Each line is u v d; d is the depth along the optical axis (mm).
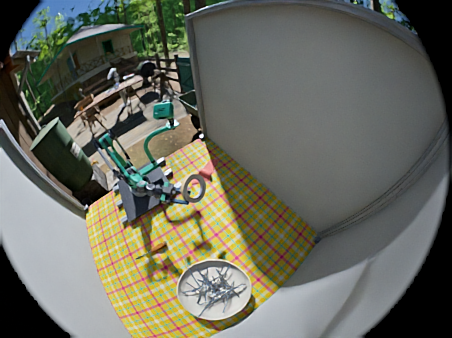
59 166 858
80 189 1185
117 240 581
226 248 580
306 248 516
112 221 661
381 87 139
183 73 3030
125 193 765
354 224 314
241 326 253
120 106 3647
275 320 196
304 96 353
